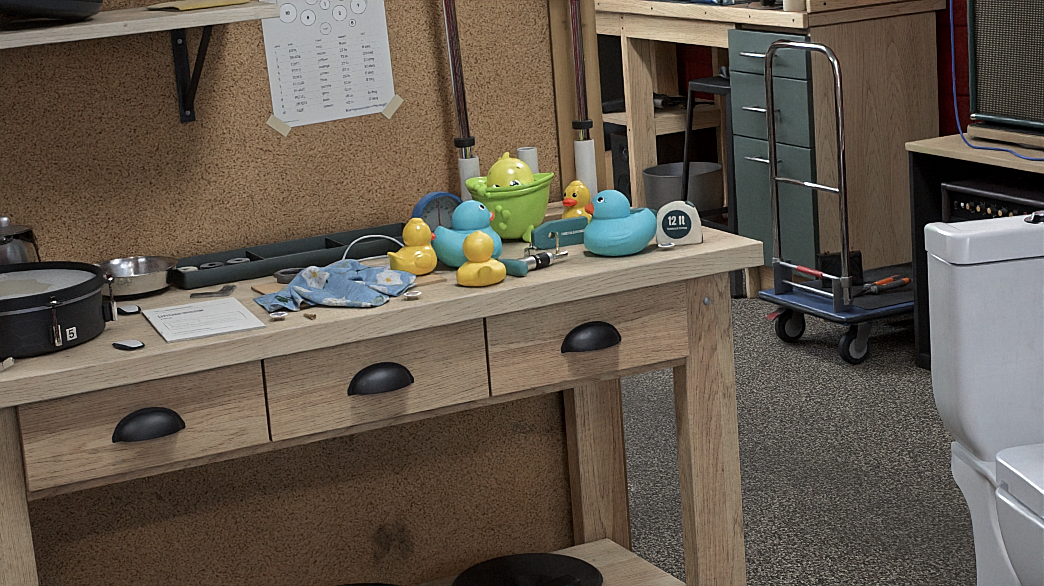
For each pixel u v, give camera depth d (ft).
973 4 16.605
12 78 10.165
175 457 9.164
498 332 9.780
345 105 10.968
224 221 10.781
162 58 10.484
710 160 23.579
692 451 10.461
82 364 8.854
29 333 9.019
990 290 10.408
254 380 9.269
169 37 10.482
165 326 9.396
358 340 9.386
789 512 14.002
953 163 17.117
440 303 9.537
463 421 11.615
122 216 10.533
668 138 22.425
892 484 14.410
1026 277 10.423
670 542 13.604
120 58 10.388
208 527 11.036
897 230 19.334
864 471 14.741
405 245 10.080
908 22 18.982
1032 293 10.447
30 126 10.245
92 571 10.788
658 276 10.039
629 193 22.664
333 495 11.333
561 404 11.881
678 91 23.762
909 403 16.327
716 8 19.759
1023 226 10.390
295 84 10.823
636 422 16.405
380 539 11.509
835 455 15.160
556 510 11.988
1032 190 16.138
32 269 9.764
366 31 10.950
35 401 8.764
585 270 9.936
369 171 11.099
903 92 19.093
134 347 9.024
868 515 13.818
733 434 10.556
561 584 10.695
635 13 21.269
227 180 10.750
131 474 9.154
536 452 11.861
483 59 11.286
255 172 10.811
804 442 15.533
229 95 10.676
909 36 19.014
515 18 11.329
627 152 22.455
